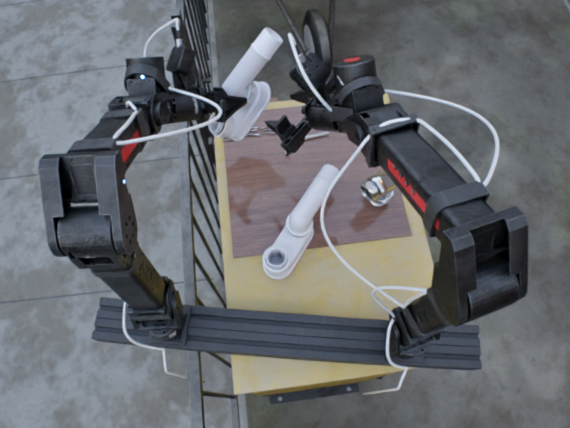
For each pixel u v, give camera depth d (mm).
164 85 735
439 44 2382
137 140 522
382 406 1659
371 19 2451
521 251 446
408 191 532
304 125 729
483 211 452
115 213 480
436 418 1640
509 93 2254
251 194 984
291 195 983
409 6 2497
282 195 983
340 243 939
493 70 2314
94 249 488
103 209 479
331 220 960
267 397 1671
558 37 2423
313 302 893
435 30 2424
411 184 515
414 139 555
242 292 900
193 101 784
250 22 2435
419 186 498
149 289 633
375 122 583
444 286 470
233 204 974
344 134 1048
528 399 1664
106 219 485
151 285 642
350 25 2431
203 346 818
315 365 844
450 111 2203
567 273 1868
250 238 943
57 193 474
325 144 1036
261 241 940
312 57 673
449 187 484
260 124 1058
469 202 464
